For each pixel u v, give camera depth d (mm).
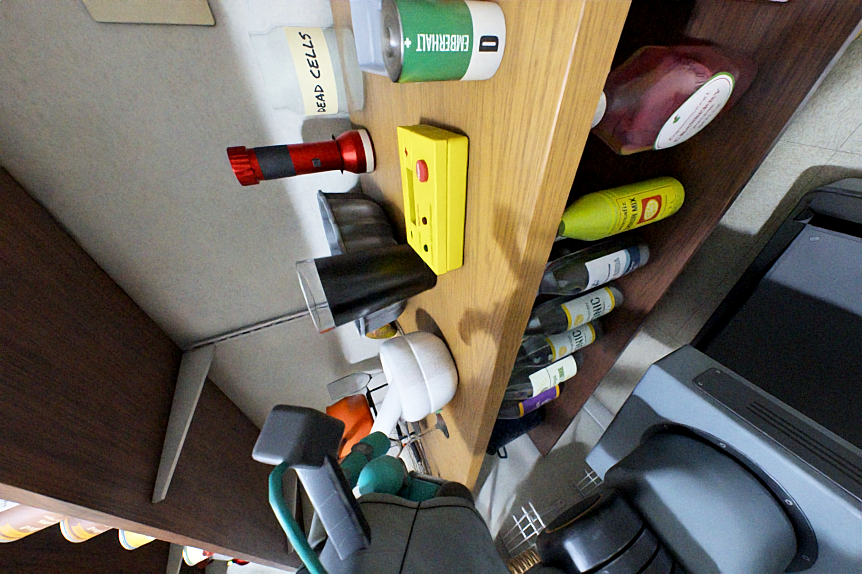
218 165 481
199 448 583
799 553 285
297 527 79
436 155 201
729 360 644
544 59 135
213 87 423
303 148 401
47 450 317
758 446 290
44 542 554
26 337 333
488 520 1048
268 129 482
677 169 493
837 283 475
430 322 437
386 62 155
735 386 337
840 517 251
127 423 432
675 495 296
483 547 111
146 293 549
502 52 155
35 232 386
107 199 445
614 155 580
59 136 387
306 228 611
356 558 99
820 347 514
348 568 97
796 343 540
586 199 432
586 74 132
